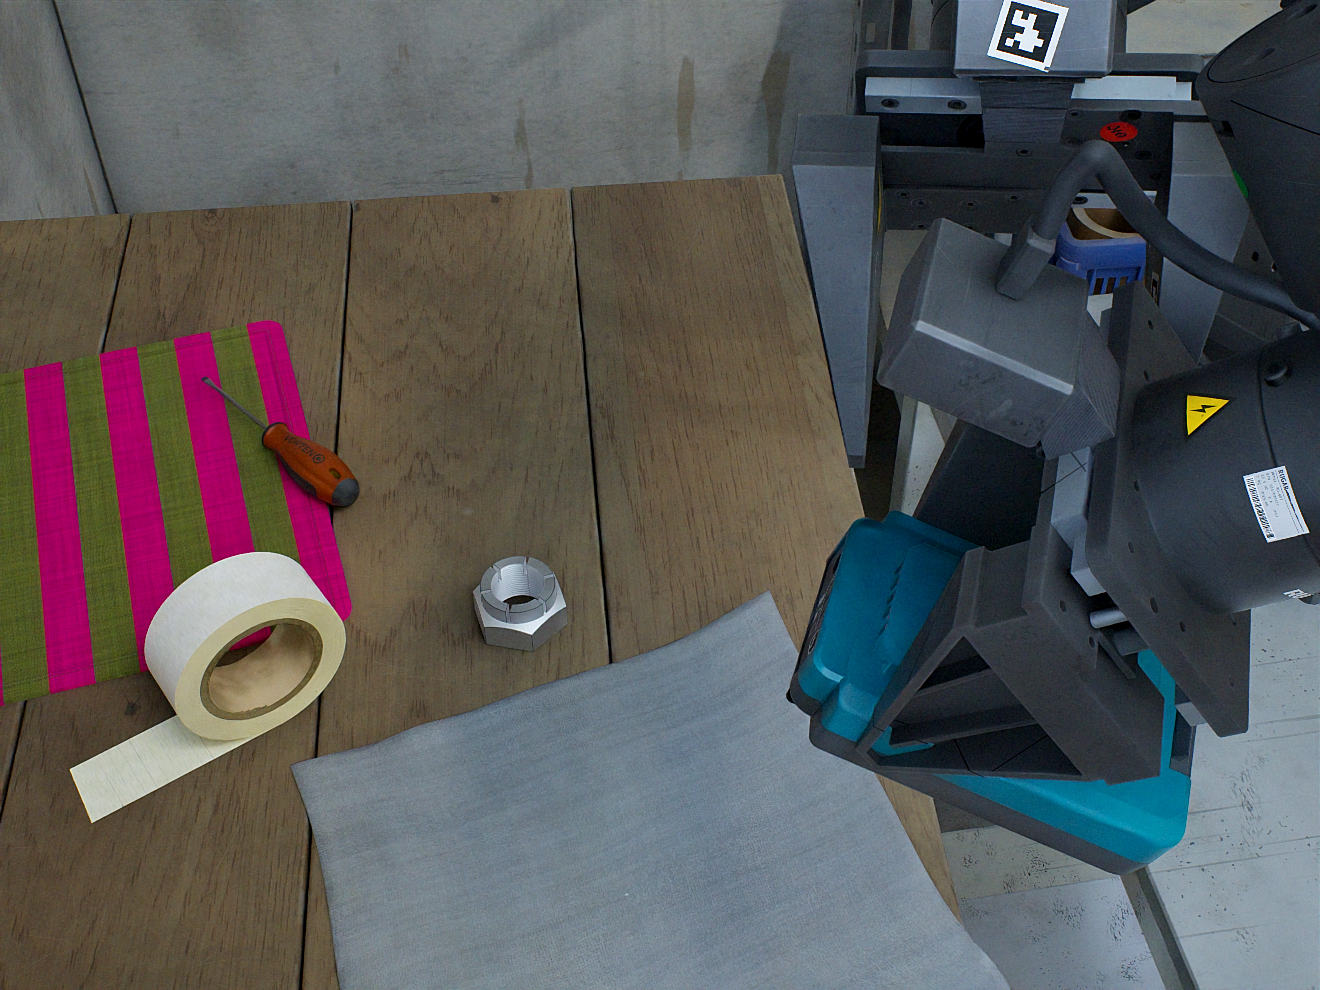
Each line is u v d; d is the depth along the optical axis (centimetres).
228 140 175.4
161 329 108.8
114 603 92.1
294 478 96.8
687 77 174.7
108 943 77.9
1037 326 39.3
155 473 99.1
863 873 79.8
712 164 182.8
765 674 88.4
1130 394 41.5
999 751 44.9
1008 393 38.9
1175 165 47.6
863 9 158.4
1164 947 84.1
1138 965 141.9
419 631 90.8
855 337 50.8
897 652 46.9
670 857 80.7
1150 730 41.9
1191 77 48.7
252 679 86.4
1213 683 40.3
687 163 182.5
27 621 91.2
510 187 182.7
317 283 112.0
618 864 80.4
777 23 171.1
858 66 50.4
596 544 95.2
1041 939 143.7
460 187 182.1
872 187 49.3
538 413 102.8
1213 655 40.9
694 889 79.4
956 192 53.6
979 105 50.2
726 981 76.1
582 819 82.2
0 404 103.5
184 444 100.8
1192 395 40.3
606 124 178.0
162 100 171.3
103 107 171.3
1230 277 39.5
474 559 94.4
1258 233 86.8
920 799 82.9
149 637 82.0
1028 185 52.9
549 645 90.0
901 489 124.9
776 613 91.3
